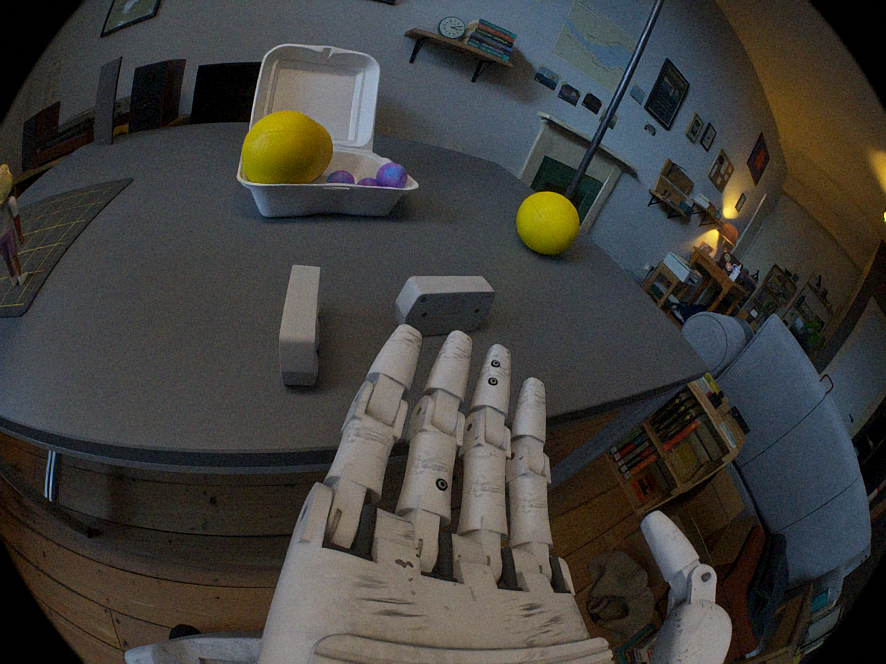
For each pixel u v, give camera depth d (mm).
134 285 161
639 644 523
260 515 652
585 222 1949
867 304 948
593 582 758
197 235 226
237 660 205
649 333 383
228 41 634
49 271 112
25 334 71
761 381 838
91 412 91
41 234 119
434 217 400
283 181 248
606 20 920
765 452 789
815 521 407
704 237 2599
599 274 468
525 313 302
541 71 1147
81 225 164
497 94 1208
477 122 1299
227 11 517
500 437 106
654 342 369
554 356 268
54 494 205
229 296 194
